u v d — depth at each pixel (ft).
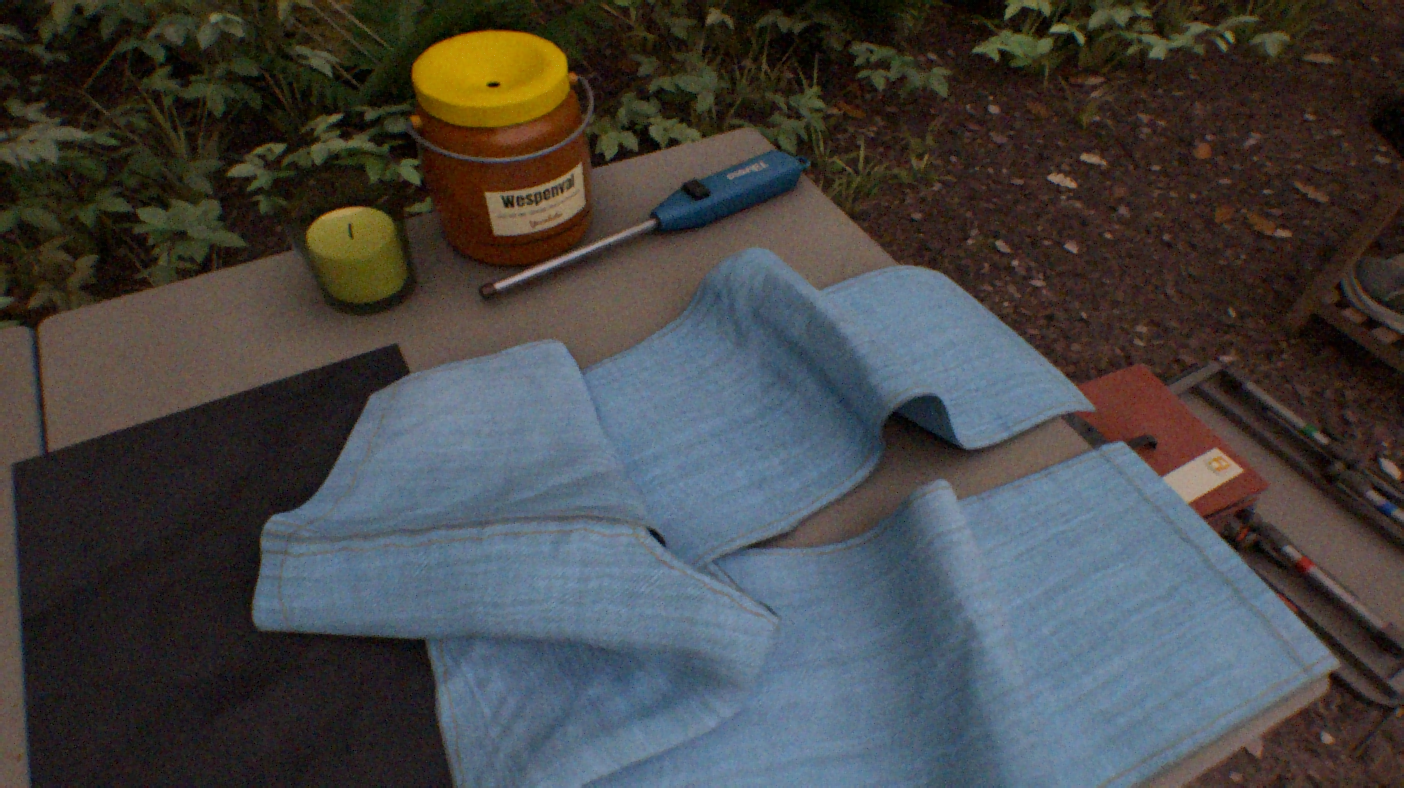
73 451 1.563
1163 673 1.322
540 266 1.842
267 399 1.651
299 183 6.476
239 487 1.519
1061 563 1.444
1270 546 4.394
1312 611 4.292
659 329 1.798
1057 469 1.571
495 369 1.638
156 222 5.299
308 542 1.303
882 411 1.419
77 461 1.549
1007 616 1.378
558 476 1.407
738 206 2.029
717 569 1.366
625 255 1.949
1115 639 1.357
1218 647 1.351
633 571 1.179
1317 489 4.784
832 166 6.690
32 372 1.689
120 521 1.470
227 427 1.605
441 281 1.881
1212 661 1.336
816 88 6.852
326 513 1.413
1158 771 1.229
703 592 1.162
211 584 1.396
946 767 1.162
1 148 4.892
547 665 1.301
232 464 1.551
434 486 1.451
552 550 1.205
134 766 1.212
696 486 1.527
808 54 7.189
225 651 1.323
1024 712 1.131
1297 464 4.843
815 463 1.568
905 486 1.551
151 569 1.412
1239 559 1.456
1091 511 1.512
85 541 1.443
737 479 1.542
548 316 1.817
